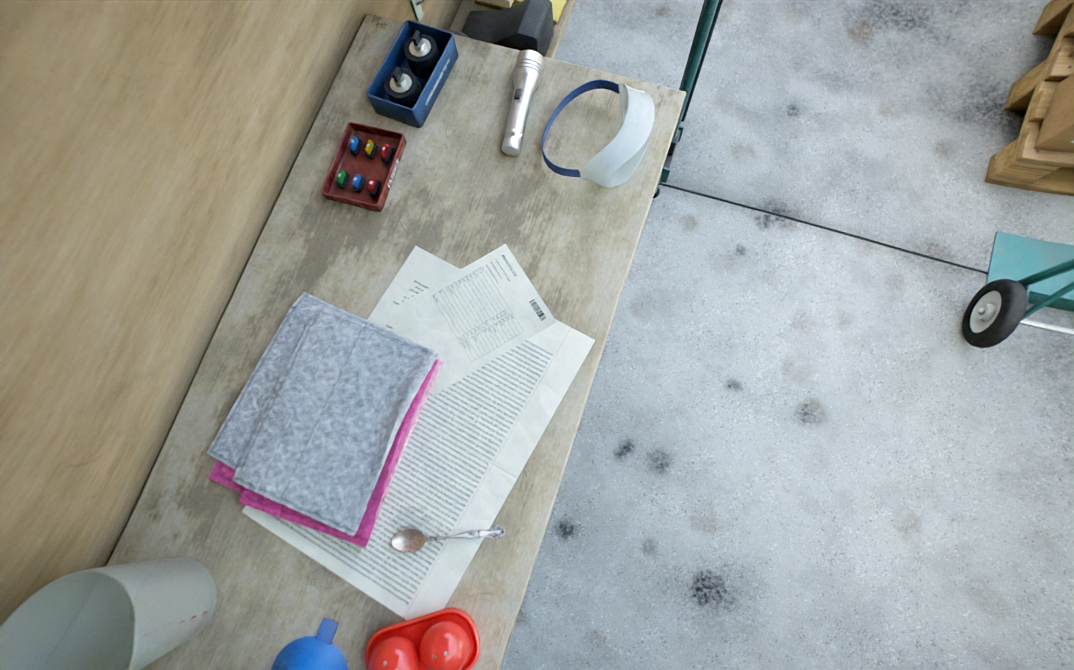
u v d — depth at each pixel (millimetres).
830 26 1977
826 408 1681
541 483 803
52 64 559
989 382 1671
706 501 1640
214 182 791
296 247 908
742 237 1817
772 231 1816
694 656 1549
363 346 838
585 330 851
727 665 1539
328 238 909
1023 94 1807
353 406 818
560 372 837
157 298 756
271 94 845
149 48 637
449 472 813
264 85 825
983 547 1572
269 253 908
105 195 638
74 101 581
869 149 1863
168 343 800
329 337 844
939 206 1805
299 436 812
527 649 1577
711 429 1686
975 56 1917
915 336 1715
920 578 1561
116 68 609
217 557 805
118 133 631
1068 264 1476
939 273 1755
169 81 672
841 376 1700
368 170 929
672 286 1793
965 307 1726
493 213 903
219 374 867
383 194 901
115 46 603
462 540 790
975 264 1755
